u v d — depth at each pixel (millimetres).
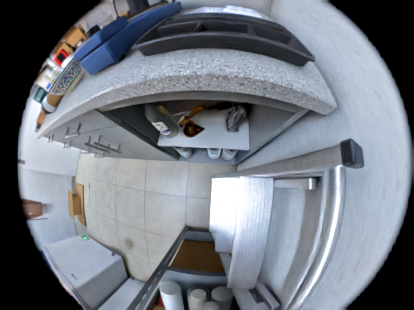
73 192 871
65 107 92
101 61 75
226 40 82
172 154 719
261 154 447
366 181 58
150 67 91
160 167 954
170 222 878
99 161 956
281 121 230
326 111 105
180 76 92
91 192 891
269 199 248
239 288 207
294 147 233
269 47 81
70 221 693
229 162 856
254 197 256
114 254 698
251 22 98
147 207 894
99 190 901
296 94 97
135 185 924
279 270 184
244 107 288
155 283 225
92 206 862
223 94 157
